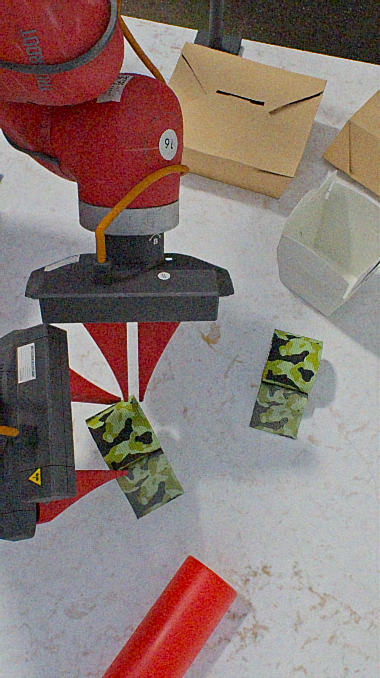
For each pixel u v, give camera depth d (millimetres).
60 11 347
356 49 1845
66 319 446
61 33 353
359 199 641
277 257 671
